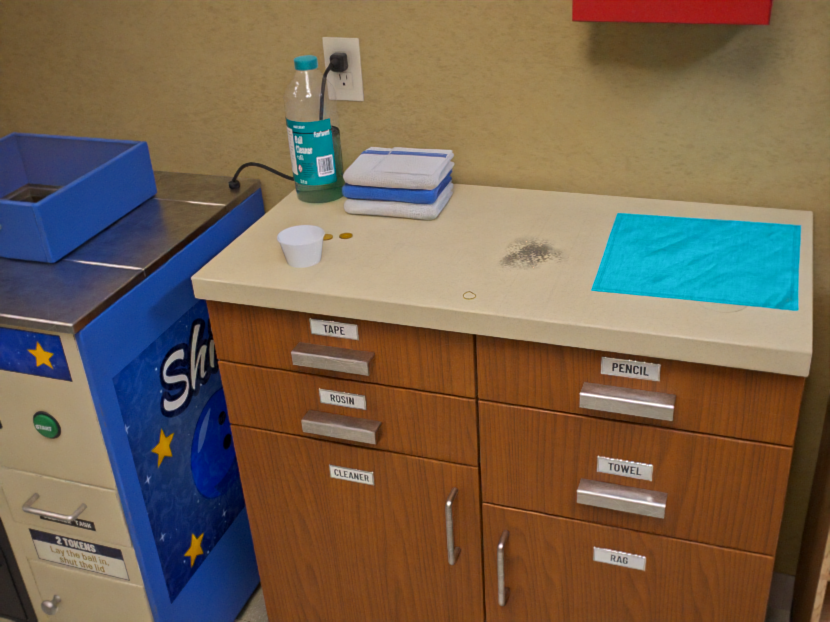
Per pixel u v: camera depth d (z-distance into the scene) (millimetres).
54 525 1692
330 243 1553
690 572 1459
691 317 1281
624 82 1568
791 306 1289
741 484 1350
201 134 1899
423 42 1650
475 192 1705
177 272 1653
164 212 1765
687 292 1339
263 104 1818
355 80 1723
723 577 1442
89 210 1663
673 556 1455
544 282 1392
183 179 1909
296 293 1420
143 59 1859
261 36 1749
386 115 1742
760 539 1385
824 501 1555
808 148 1520
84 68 1916
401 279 1427
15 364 1514
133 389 1571
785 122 1513
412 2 1622
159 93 1885
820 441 1748
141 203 1803
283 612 1847
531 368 1374
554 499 1479
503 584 1552
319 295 1407
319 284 1428
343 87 1737
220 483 1880
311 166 1658
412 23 1640
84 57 1903
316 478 1635
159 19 1804
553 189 1702
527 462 1461
